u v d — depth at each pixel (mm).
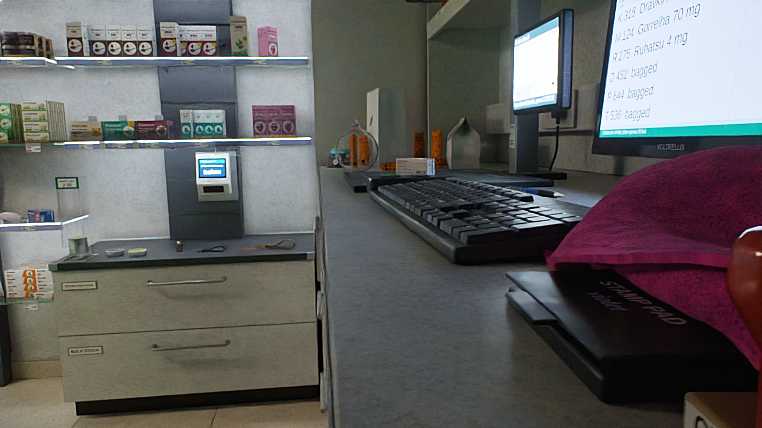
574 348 198
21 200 2285
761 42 520
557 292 243
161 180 2338
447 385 191
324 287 325
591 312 214
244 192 2385
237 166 2289
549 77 915
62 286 1912
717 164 298
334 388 192
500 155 1918
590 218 296
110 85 2266
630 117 749
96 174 2305
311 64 2346
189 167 2267
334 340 237
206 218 2302
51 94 2245
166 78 2212
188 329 1987
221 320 1994
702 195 289
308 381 2062
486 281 328
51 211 2121
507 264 371
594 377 179
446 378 197
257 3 2289
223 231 2318
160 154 2324
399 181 833
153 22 2253
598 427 162
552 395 182
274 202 2405
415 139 1853
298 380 2057
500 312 270
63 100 2253
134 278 1938
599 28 1225
